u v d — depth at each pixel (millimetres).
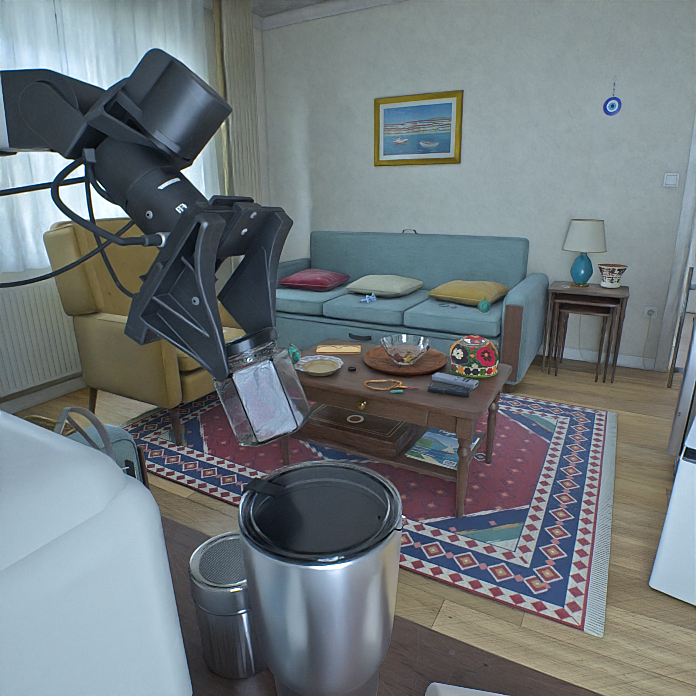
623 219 3090
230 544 402
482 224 3539
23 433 173
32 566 131
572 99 3043
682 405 1830
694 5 2603
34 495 140
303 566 246
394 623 432
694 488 1264
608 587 1421
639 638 1243
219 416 2593
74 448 165
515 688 368
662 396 2807
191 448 2259
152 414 2618
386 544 263
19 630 126
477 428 2435
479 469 2066
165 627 176
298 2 3570
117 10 2835
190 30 3128
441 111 3450
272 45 3957
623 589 1411
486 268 3441
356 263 3939
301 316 3411
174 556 516
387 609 283
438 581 1465
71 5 2440
